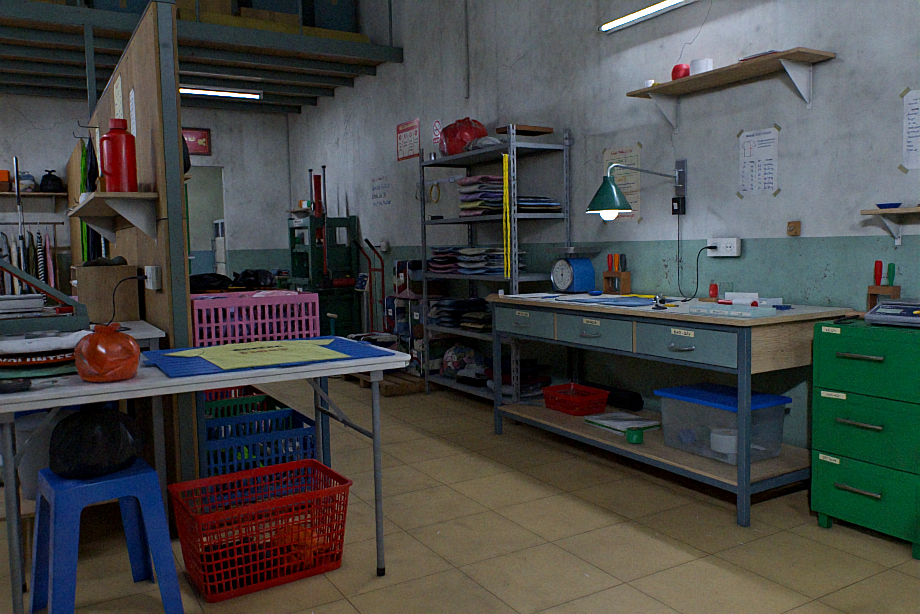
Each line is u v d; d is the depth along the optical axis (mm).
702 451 3260
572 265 4313
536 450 3987
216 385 2162
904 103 2889
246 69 6952
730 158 3606
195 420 2852
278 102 8221
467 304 5314
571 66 4584
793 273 3348
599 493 3284
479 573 2513
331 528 2534
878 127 2981
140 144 3144
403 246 6742
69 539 2073
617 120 4264
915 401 2494
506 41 5165
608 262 4277
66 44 5751
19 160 7926
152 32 2723
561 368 4847
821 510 2817
